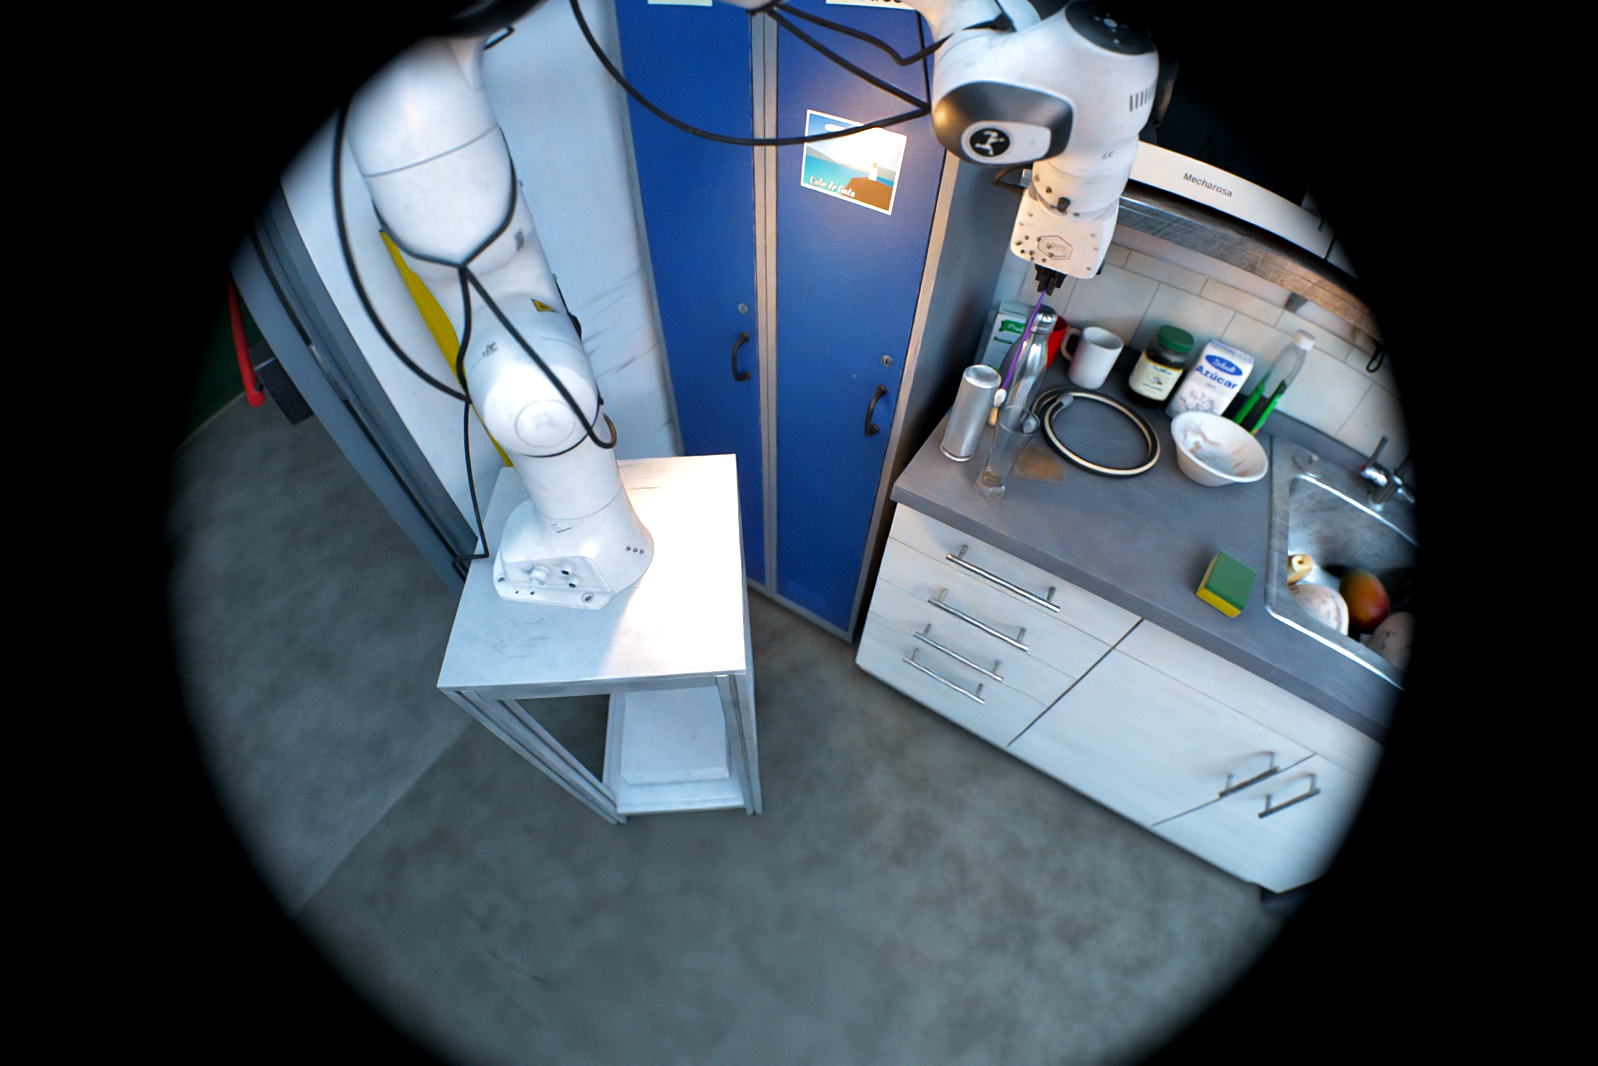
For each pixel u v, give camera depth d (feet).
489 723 2.477
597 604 2.349
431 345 2.701
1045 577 2.954
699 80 2.434
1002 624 3.430
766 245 2.923
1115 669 3.117
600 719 5.088
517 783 4.699
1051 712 3.774
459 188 1.146
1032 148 1.309
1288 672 2.262
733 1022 3.670
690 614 2.363
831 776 4.814
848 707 5.204
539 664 2.206
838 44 2.018
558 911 4.091
